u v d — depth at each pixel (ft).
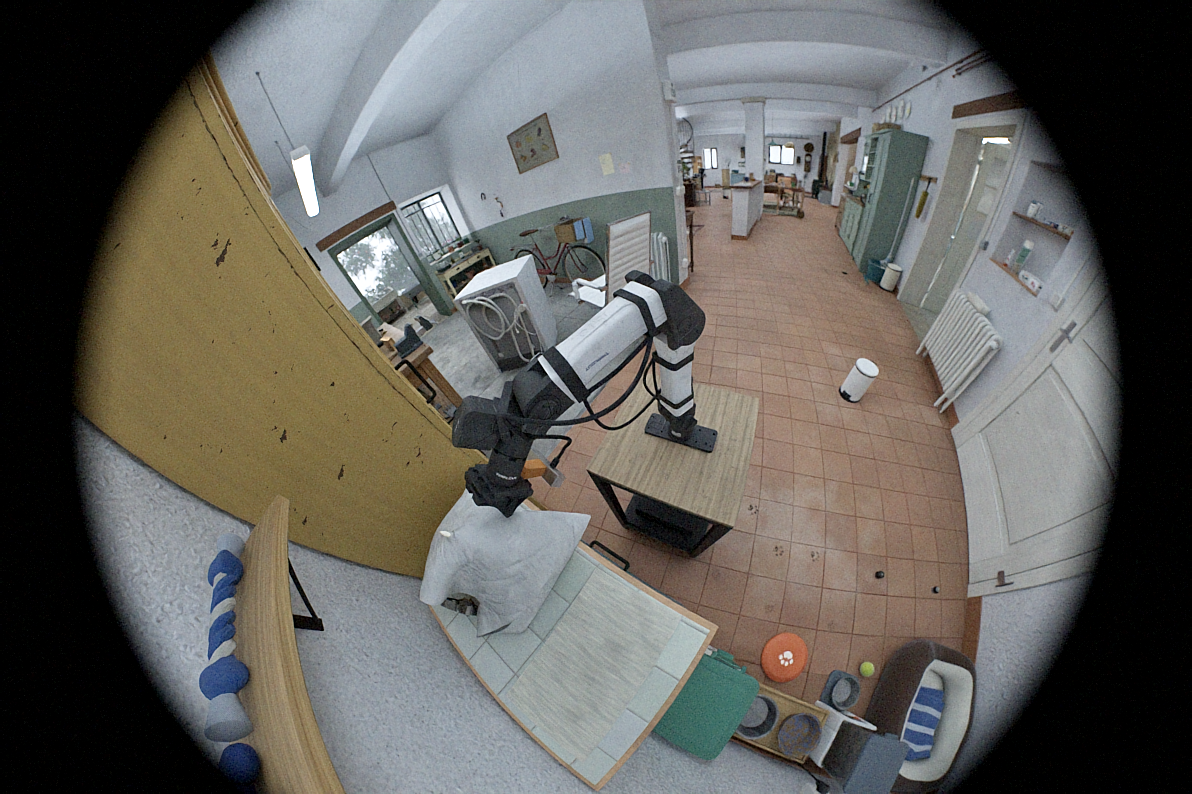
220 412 0.480
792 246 10.499
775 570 2.912
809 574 2.679
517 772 0.538
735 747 1.256
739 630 2.527
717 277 9.149
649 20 2.361
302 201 5.148
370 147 5.969
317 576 0.859
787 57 4.092
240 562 0.349
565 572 1.538
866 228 6.639
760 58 4.731
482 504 1.106
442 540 1.140
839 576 2.466
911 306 5.556
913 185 3.745
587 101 4.827
